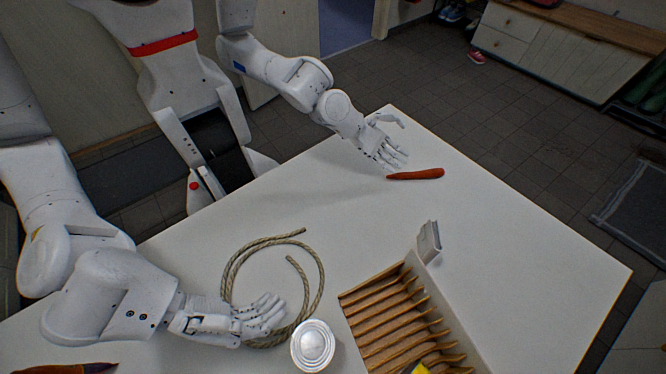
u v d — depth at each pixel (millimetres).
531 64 2219
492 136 1880
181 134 635
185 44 512
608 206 1526
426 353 487
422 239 593
